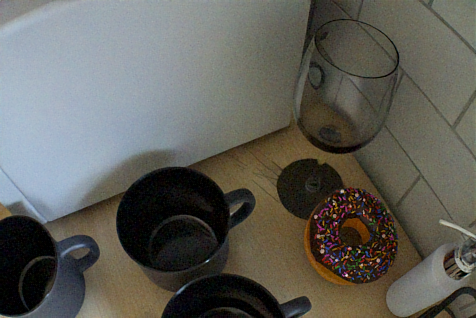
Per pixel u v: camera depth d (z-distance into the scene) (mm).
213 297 339
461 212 318
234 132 430
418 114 338
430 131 330
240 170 458
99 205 430
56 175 345
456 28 252
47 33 229
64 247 321
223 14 292
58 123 297
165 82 322
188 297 302
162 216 410
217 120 399
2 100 249
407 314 340
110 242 405
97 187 391
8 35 212
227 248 364
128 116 333
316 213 385
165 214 411
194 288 300
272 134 487
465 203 310
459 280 262
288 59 372
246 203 381
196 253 394
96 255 356
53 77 260
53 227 412
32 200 354
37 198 356
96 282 379
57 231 410
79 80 275
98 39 255
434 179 346
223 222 336
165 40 286
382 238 362
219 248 312
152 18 264
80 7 227
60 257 316
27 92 257
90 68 272
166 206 399
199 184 358
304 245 390
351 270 348
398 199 419
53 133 303
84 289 362
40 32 225
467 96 269
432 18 272
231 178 452
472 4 225
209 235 405
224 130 418
